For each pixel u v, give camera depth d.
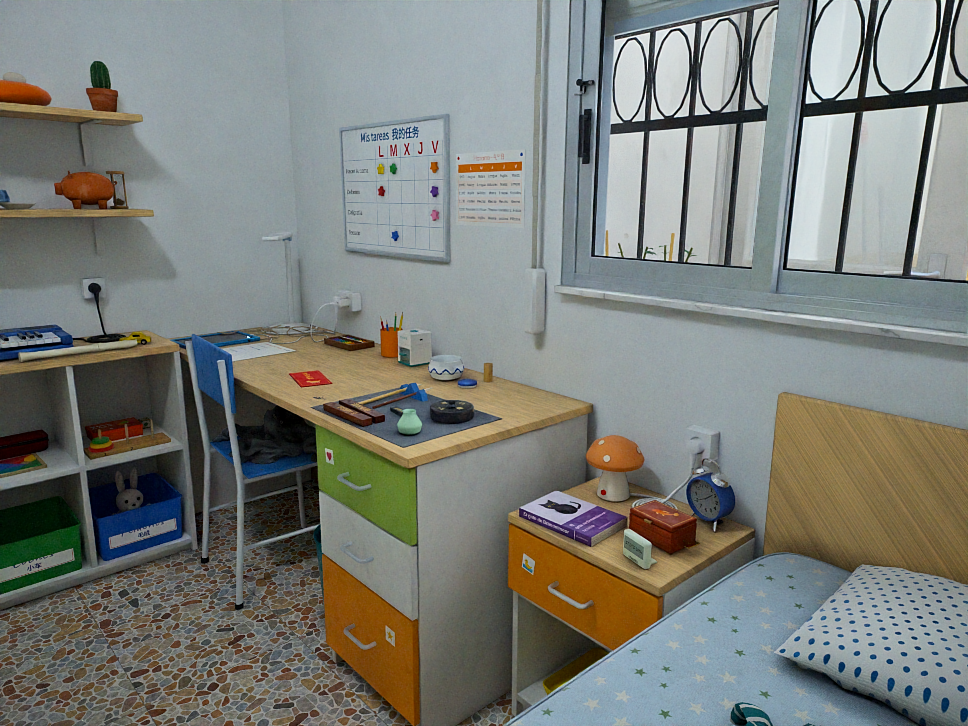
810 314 1.391
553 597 1.525
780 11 1.358
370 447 1.548
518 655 1.685
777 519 1.464
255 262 2.849
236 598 2.167
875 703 0.992
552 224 1.859
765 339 1.462
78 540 2.286
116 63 2.414
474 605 1.667
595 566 1.421
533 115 1.853
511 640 1.782
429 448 1.498
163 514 2.450
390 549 1.569
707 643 1.116
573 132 1.766
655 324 1.661
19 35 2.232
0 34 2.201
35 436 2.342
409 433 1.565
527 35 1.829
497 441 1.612
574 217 1.804
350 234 2.607
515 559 1.603
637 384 1.727
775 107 1.389
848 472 1.341
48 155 2.330
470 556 1.629
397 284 2.446
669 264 1.622
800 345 1.410
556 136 1.804
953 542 1.229
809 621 1.103
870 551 1.334
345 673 1.878
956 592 1.100
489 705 1.762
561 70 1.761
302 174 2.836
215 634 2.047
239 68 2.682
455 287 2.206
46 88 2.297
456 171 2.117
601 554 1.417
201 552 2.512
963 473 1.201
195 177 2.641
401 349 2.268
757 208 1.453
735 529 1.527
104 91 2.258
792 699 0.996
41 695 1.815
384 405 1.800
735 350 1.517
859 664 0.994
